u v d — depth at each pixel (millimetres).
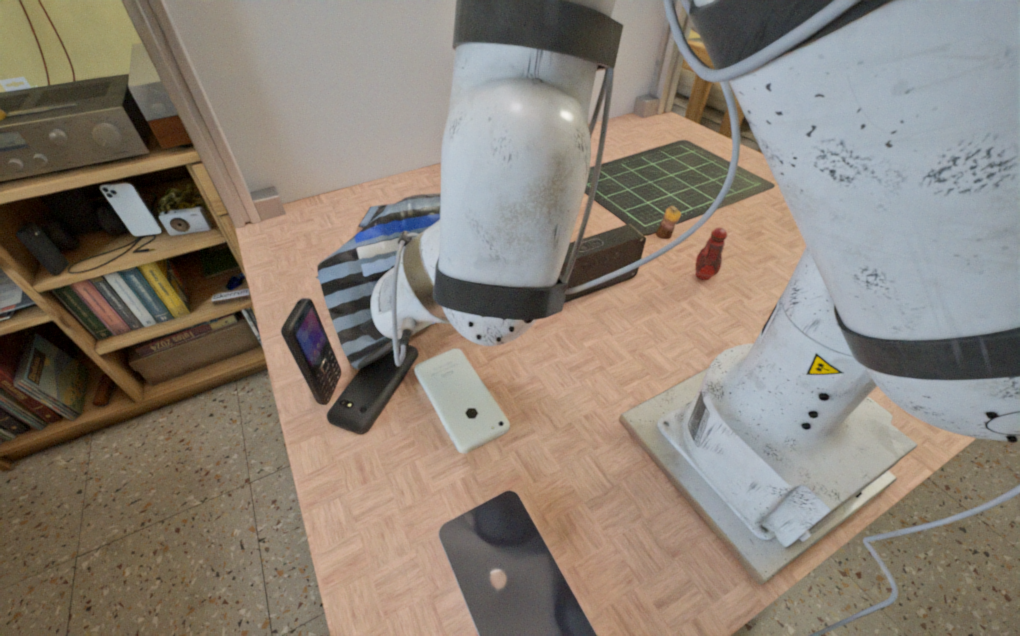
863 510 401
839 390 309
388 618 351
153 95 1025
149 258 1105
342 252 536
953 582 1033
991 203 123
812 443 350
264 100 678
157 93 993
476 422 462
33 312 1085
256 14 613
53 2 1049
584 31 211
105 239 1154
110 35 1125
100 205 1231
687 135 944
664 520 399
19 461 1295
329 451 452
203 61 616
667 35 930
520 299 272
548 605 346
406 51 729
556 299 287
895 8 103
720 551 380
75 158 928
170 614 1021
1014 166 116
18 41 1061
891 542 1095
